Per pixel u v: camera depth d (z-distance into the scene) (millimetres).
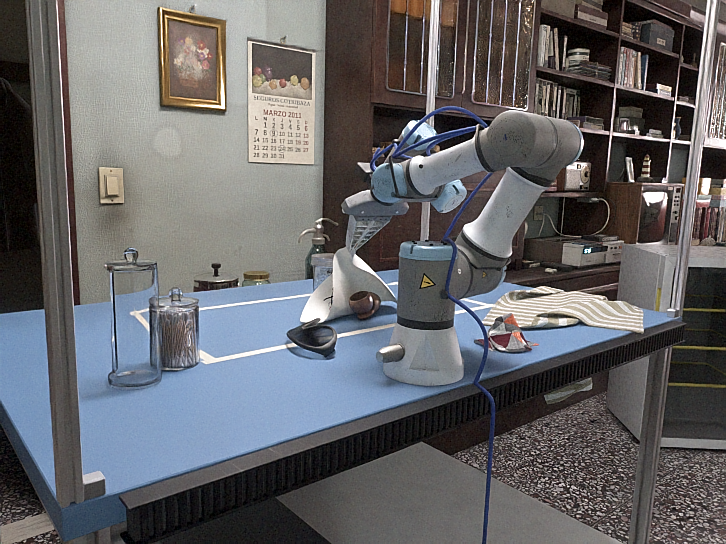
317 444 686
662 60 3643
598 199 3156
